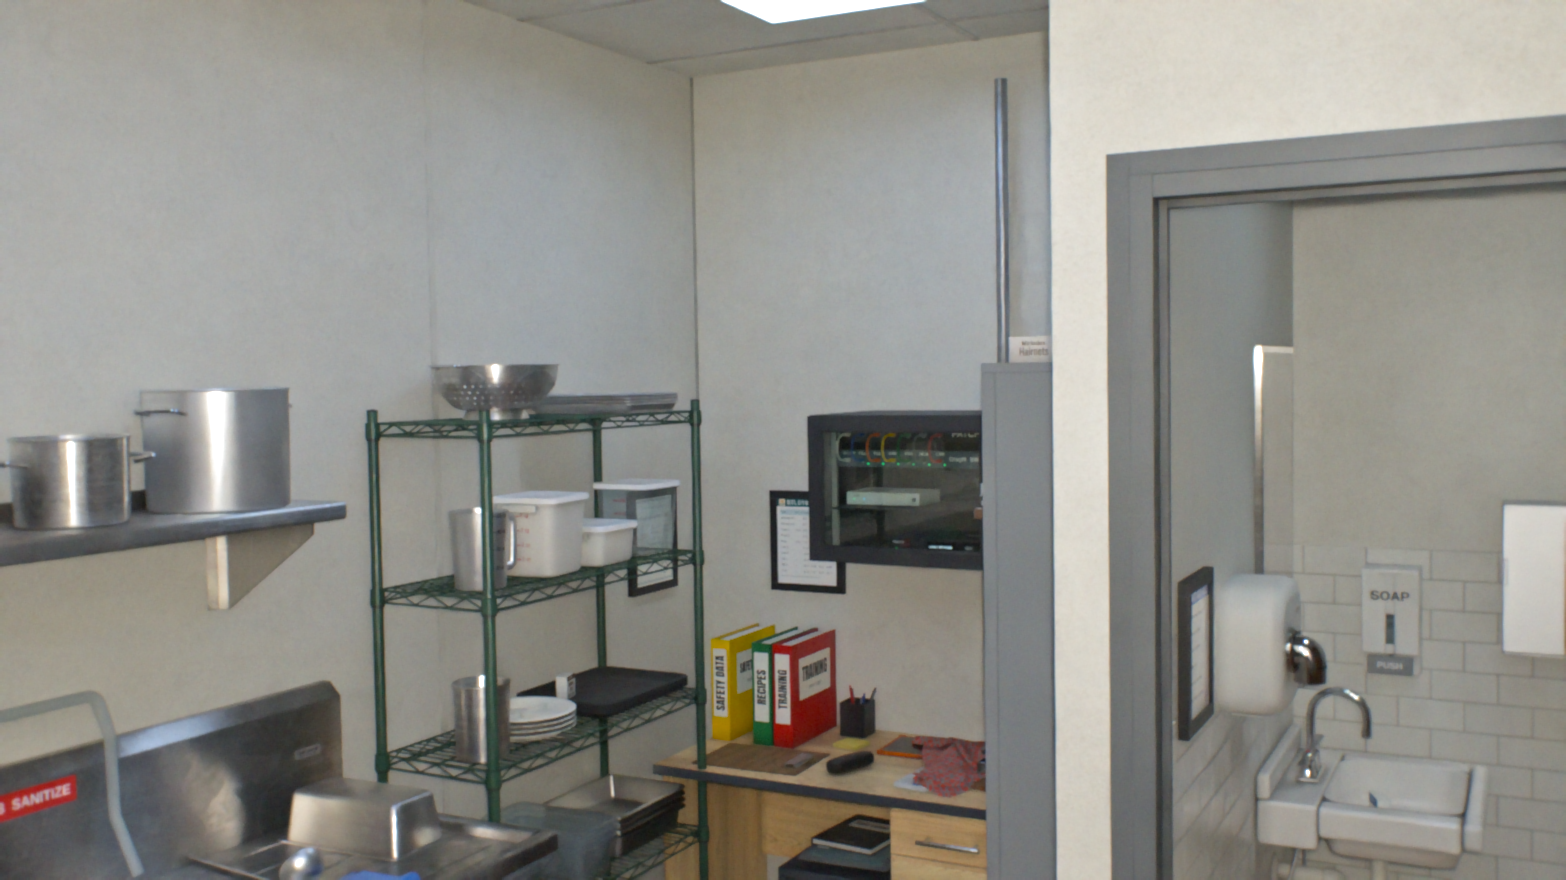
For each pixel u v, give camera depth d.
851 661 4.308
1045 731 2.977
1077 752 2.186
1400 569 3.484
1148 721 2.128
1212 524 2.762
